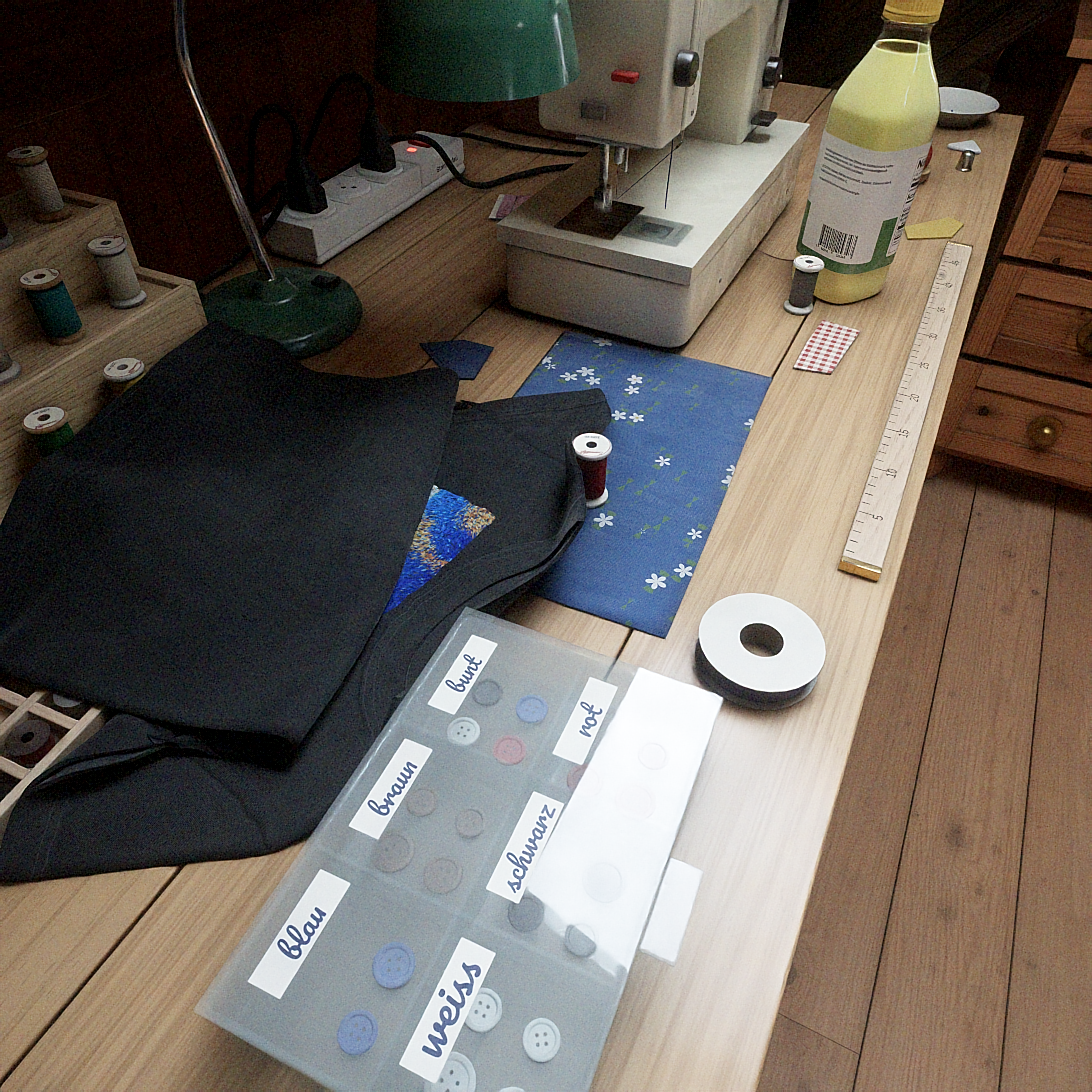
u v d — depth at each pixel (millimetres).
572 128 596
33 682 418
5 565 471
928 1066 964
